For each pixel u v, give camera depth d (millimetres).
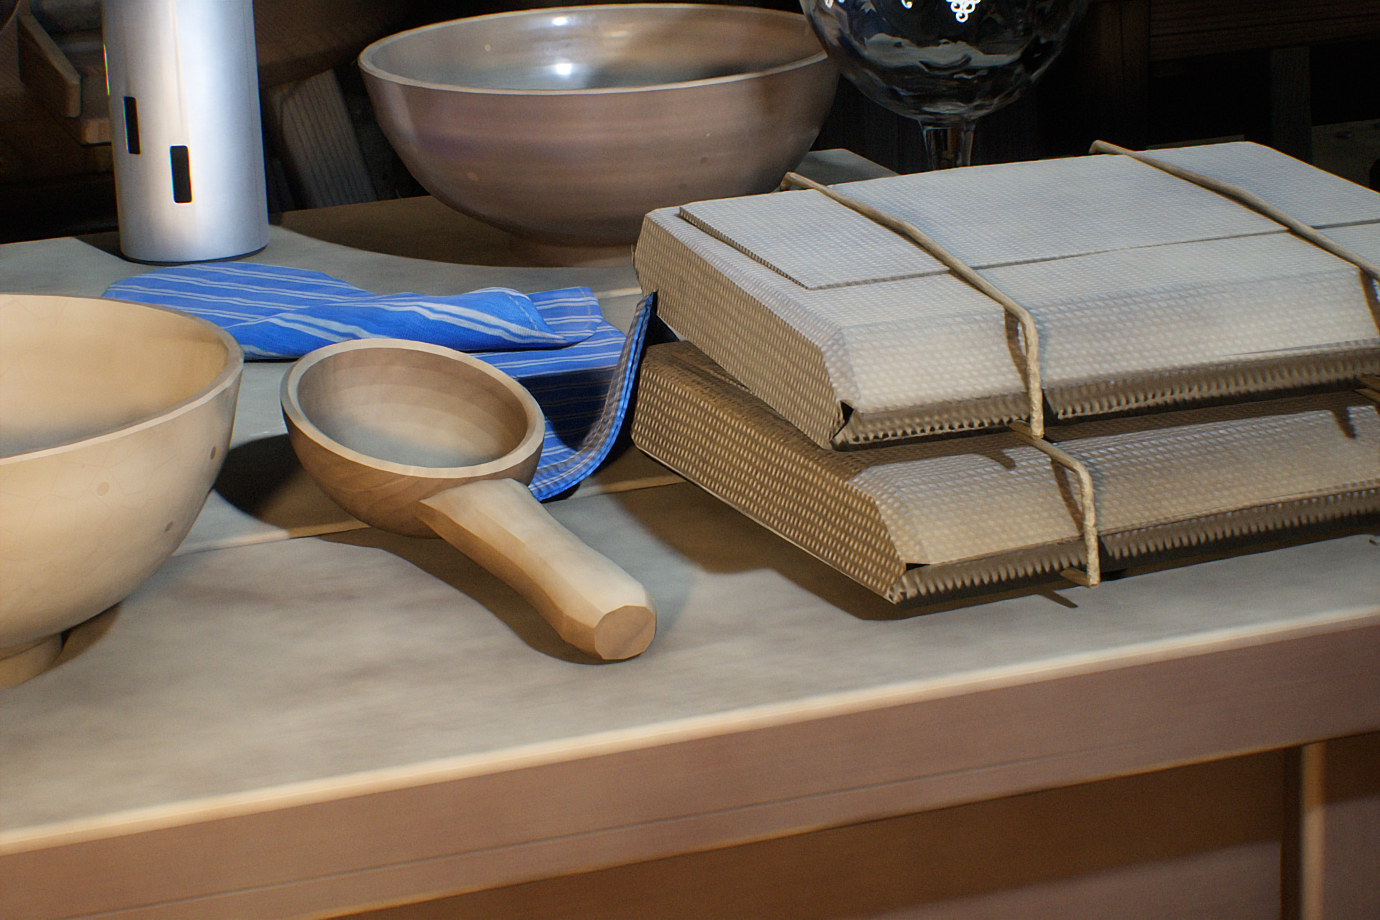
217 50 1211
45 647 843
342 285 1183
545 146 1150
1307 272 869
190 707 816
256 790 767
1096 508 853
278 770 776
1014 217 933
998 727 821
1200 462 869
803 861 860
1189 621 845
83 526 788
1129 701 831
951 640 839
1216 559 887
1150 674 831
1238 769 895
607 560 848
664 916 850
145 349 890
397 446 968
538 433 922
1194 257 887
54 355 905
